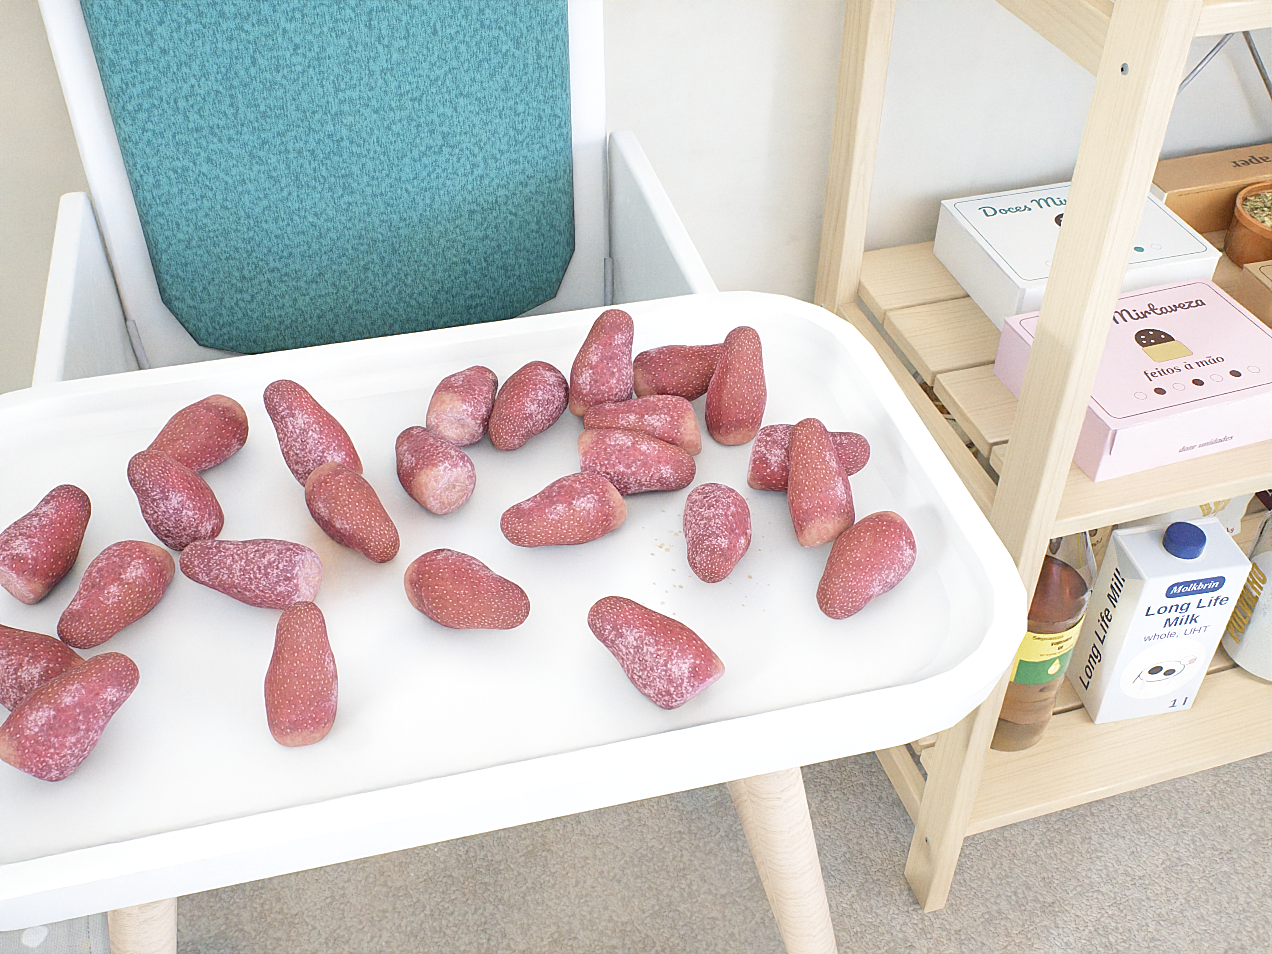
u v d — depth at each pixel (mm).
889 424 566
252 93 741
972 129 1090
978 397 964
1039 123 1106
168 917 676
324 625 443
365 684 473
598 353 565
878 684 474
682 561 521
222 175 768
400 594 507
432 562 487
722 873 1189
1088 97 1104
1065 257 756
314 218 799
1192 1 635
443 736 456
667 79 980
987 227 1051
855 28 958
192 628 493
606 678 476
